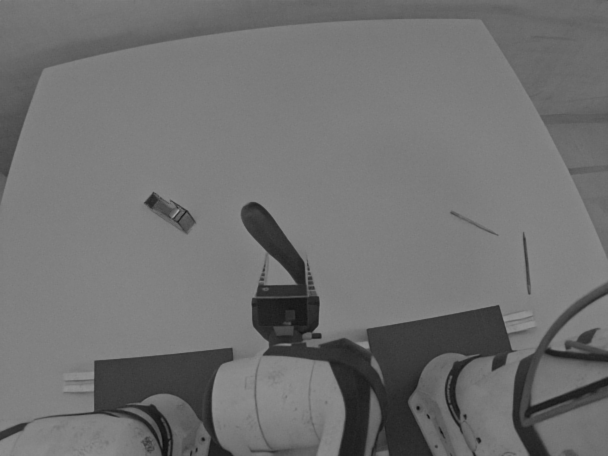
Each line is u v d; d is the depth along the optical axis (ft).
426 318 2.377
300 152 2.930
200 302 2.424
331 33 3.572
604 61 5.032
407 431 1.954
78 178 2.846
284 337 1.551
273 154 2.922
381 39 3.539
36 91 3.320
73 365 2.227
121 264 2.533
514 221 2.676
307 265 2.003
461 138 3.003
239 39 3.538
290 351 1.091
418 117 3.094
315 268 2.525
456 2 3.951
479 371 1.466
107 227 2.656
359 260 2.549
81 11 3.298
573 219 2.685
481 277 2.492
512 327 2.212
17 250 2.573
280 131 3.020
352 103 3.154
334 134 3.007
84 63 3.465
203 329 2.348
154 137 3.009
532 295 2.431
